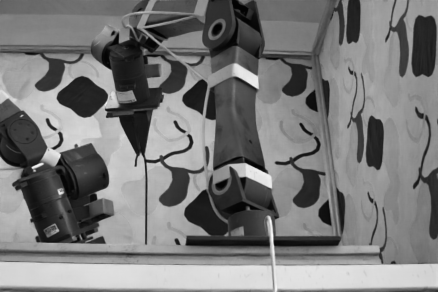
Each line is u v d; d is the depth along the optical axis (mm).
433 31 1310
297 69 2192
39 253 922
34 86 2122
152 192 1968
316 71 2167
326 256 936
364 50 1738
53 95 2109
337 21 1985
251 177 1049
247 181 1040
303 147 2057
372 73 1675
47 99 2102
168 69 2171
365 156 1720
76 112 2084
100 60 1456
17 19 2967
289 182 1999
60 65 2163
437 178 1285
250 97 1154
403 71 1469
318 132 2083
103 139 2043
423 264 916
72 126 2060
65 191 1161
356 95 1802
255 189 1049
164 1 1345
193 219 1933
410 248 1408
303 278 901
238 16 1245
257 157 1091
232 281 896
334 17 2016
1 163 1992
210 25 1202
